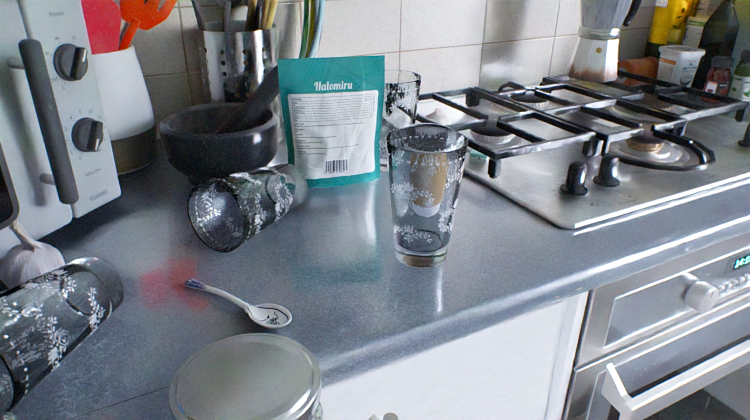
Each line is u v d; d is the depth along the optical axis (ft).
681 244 2.143
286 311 1.631
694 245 2.189
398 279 1.853
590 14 3.542
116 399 1.372
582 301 2.104
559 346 2.234
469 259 1.970
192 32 2.941
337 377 1.547
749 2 4.086
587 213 2.237
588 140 2.738
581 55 3.670
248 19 2.877
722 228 2.250
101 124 2.062
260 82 2.786
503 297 1.783
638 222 2.232
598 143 2.765
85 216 2.235
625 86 3.598
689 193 2.446
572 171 2.330
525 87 3.550
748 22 4.107
